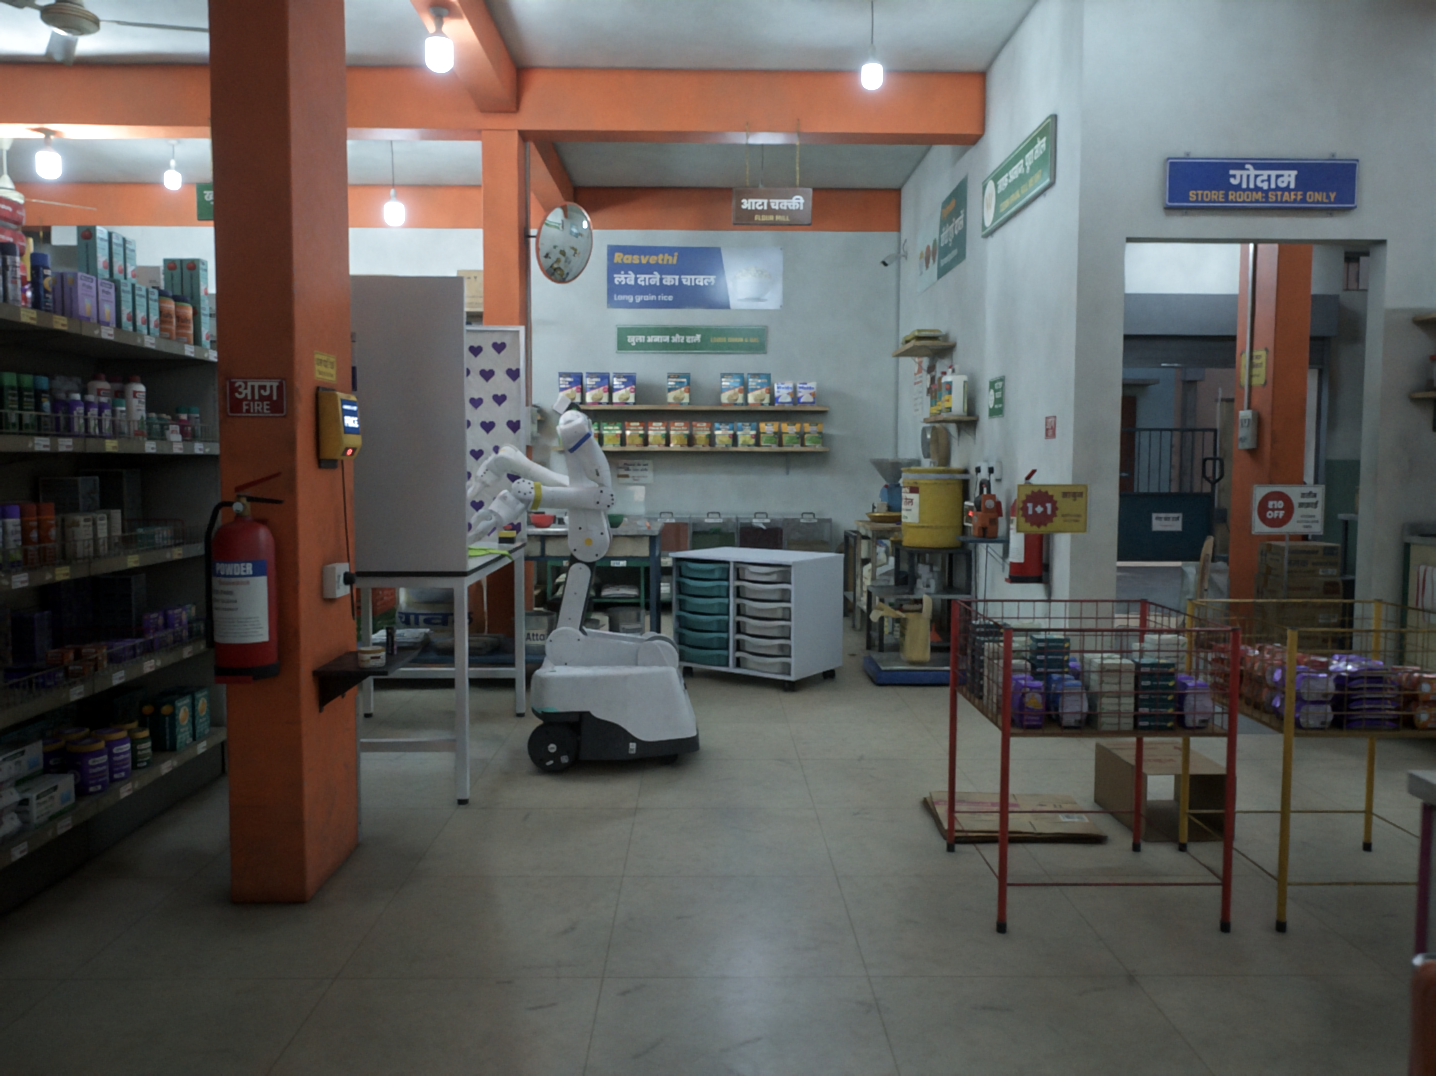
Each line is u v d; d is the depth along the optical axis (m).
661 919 2.773
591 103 6.019
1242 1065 2.112
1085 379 4.577
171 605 4.010
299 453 2.797
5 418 2.814
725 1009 2.319
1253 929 2.728
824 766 4.169
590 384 8.497
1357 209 4.547
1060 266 4.761
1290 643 2.665
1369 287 4.680
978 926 2.739
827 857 3.212
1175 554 12.308
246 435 2.777
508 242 6.063
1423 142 4.533
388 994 2.378
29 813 2.884
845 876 3.065
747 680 5.797
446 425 3.584
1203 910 2.843
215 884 2.989
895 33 5.504
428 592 6.260
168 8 5.235
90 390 3.335
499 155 6.031
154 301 3.509
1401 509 4.635
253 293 2.753
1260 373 6.317
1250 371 6.432
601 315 8.675
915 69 6.008
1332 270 9.855
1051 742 4.541
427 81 5.998
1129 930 2.719
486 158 6.031
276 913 2.800
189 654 3.706
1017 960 2.553
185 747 3.724
